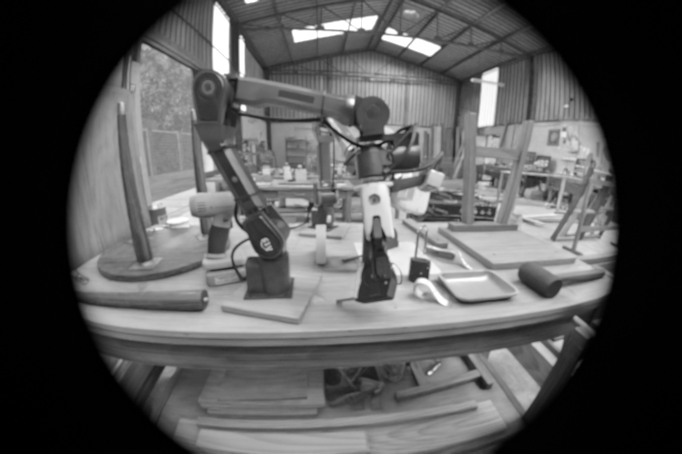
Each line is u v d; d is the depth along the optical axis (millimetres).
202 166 732
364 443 686
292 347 478
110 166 727
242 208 441
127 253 639
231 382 875
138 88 2863
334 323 439
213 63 5434
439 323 442
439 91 11615
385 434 743
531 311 463
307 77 10910
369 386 876
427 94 11592
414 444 703
